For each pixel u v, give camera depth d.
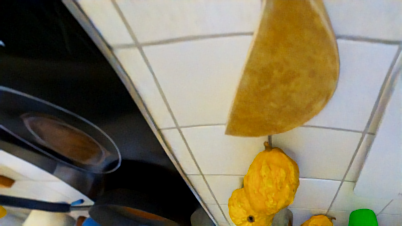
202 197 0.384
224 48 0.132
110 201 0.312
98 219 0.405
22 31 0.123
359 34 0.113
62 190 0.371
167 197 0.377
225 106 0.192
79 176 0.305
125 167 0.284
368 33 0.112
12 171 0.311
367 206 0.368
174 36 0.121
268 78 0.132
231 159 0.275
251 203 0.251
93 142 0.224
